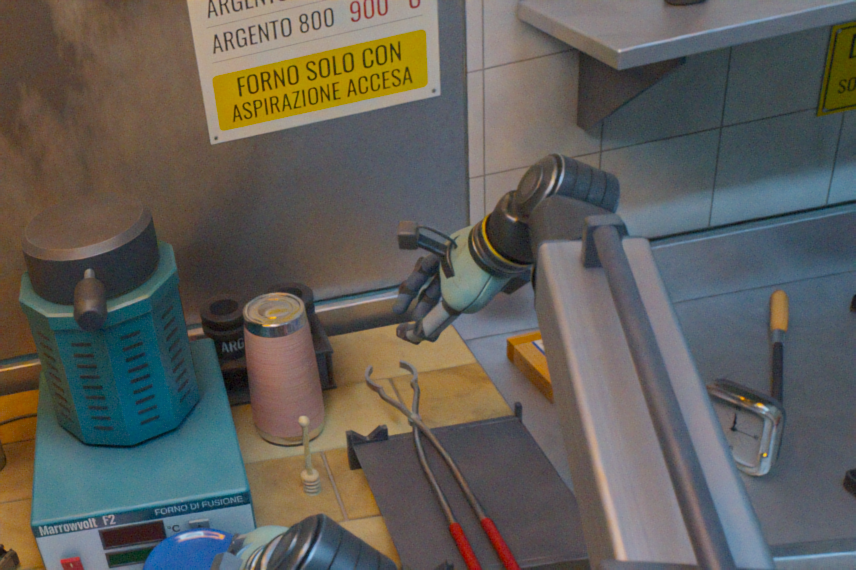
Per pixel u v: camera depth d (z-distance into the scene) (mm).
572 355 557
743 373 1103
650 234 1221
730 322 1188
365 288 1277
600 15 966
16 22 1107
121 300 889
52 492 936
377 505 978
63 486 940
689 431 493
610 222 588
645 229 1218
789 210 1198
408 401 1111
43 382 1117
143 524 895
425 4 1080
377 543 933
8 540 1068
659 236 1222
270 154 1182
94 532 904
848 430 992
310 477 1003
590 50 927
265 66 1122
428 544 871
